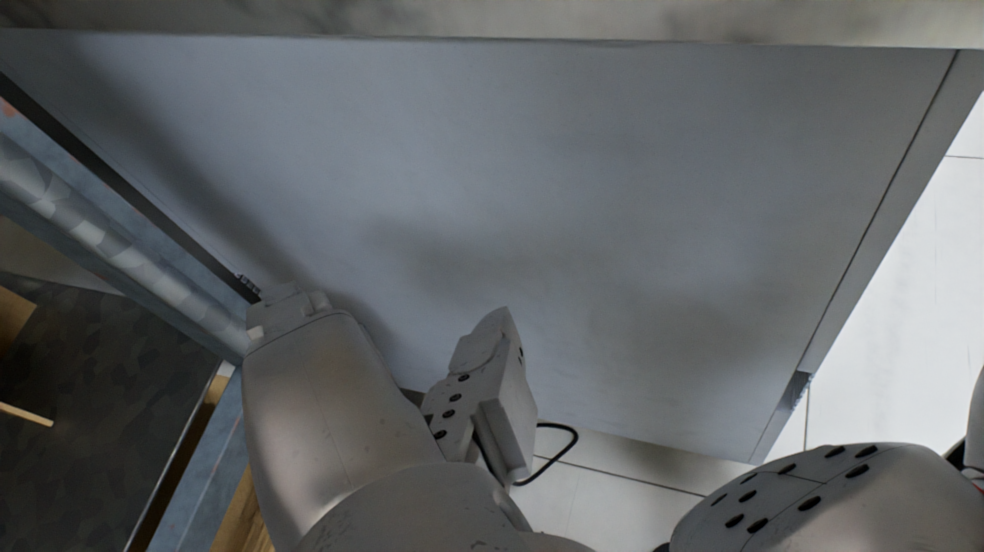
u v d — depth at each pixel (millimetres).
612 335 535
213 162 464
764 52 251
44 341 546
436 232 462
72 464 479
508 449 170
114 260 332
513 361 190
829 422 844
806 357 471
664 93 284
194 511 444
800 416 856
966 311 875
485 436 163
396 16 275
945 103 248
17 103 495
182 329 444
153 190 539
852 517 176
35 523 461
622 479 866
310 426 135
